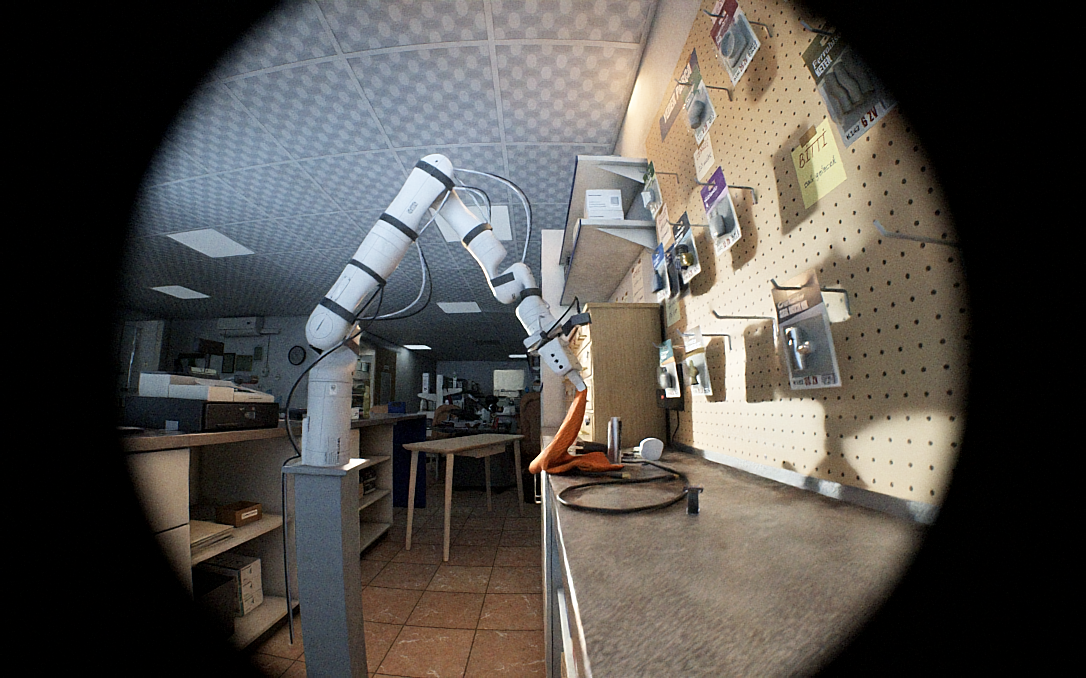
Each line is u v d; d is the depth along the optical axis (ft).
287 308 15.621
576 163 3.989
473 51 3.933
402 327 20.486
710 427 2.567
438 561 6.923
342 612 1.969
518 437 10.059
